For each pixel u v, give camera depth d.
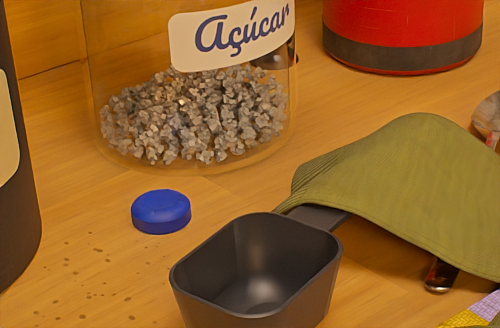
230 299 0.332
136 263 0.361
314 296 0.306
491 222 0.358
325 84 0.477
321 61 0.499
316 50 0.511
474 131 0.432
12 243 0.347
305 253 0.331
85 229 0.381
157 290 0.347
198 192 0.400
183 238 0.373
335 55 0.494
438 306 0.333
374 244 0.364
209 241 0.322
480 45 0.497
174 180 0.409
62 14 0.497
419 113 0.388
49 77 0.498
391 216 0.336
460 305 0.332
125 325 0.332
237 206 0.390
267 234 0.336
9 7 0.478
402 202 0.344
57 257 0.366
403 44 0.470
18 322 0.335
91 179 0.412
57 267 0.361
